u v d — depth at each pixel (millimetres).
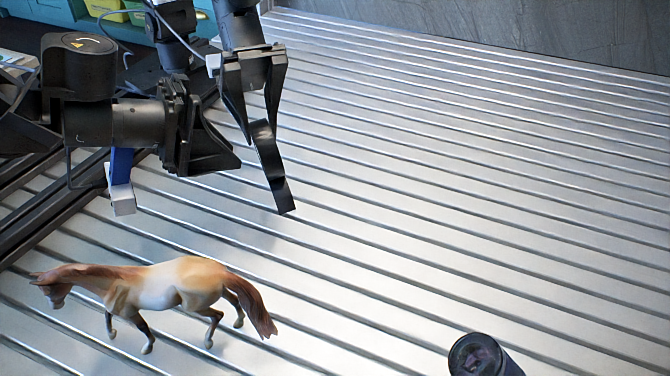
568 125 960
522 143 920
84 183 792
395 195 819
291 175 861
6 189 820
